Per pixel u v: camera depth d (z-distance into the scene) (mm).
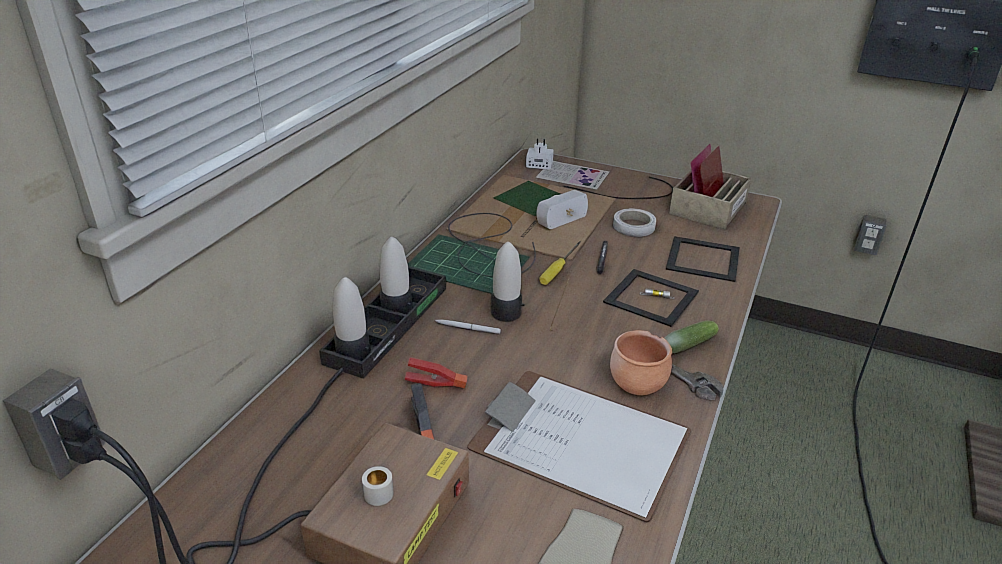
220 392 1274
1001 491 2153
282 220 1316
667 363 1339
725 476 2226
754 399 2509
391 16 1408
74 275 953
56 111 867
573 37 2517
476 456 1243
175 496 1161
